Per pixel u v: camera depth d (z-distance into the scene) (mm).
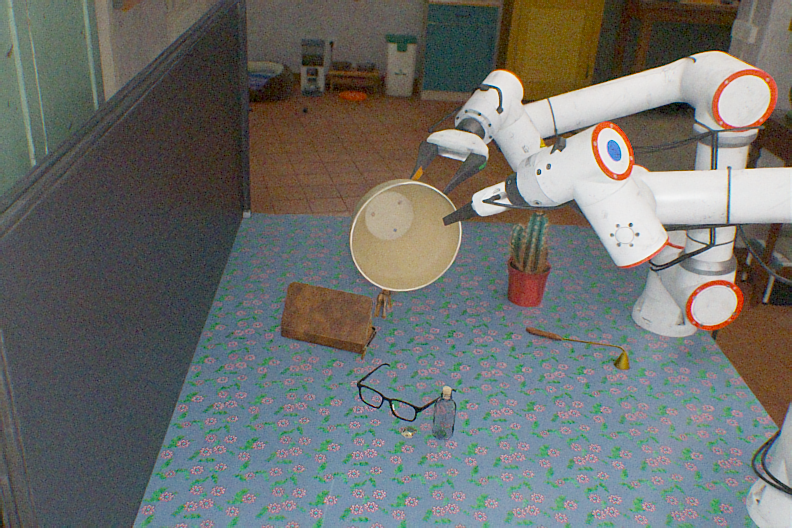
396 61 6463
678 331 1794
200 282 1665
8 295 734
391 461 1365
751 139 1475
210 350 1643
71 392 911
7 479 731
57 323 860
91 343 975
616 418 1512
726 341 3302
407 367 1628
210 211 1751
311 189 4591
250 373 1577
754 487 1308
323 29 6623
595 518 1270
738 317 3494
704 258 1594
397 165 5050
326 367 1611
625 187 1029
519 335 1767
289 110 6048
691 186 1102
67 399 899
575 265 2106
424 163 1391
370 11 6578
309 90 6424
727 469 1396
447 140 1407
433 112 6220
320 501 1270
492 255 2133
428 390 1559
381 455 1378
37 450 817
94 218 970
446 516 1256
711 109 1440
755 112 1441
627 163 1032
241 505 1252
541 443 1432
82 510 965
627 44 6807
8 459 727
